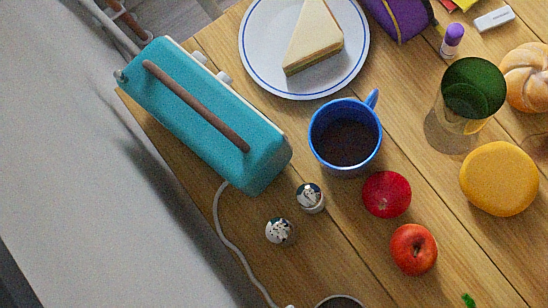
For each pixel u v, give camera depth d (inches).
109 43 63.64
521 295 36.03
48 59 33.28
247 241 36.75
